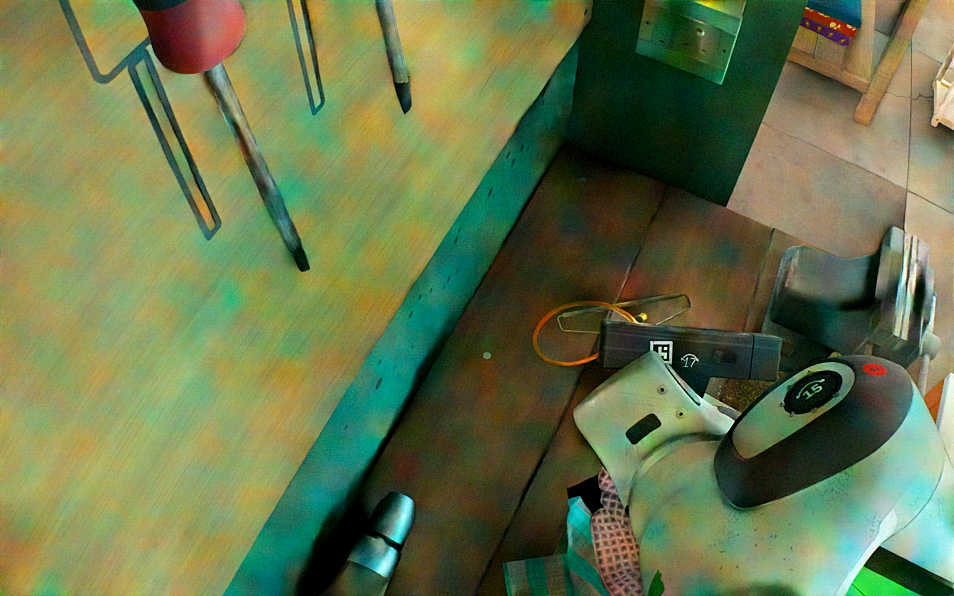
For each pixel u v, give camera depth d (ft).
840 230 6.308
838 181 6.636
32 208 0.595
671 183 2.934
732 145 2.605
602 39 2.500
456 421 2.301
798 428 0.985
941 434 2.371
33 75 0.529
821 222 6.349
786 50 2.148
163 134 0.744
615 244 2.674
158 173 0.765
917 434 0.921
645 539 1.144
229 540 1.319
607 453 1.335
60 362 0.712
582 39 2.544
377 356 1.896
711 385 2.377
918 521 0.929
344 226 1.293
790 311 2.351
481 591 2.019
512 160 2.365
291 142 1.012
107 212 0.707
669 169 2.875
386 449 2.247
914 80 7.639
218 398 1.097
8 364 0.628
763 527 0.954
